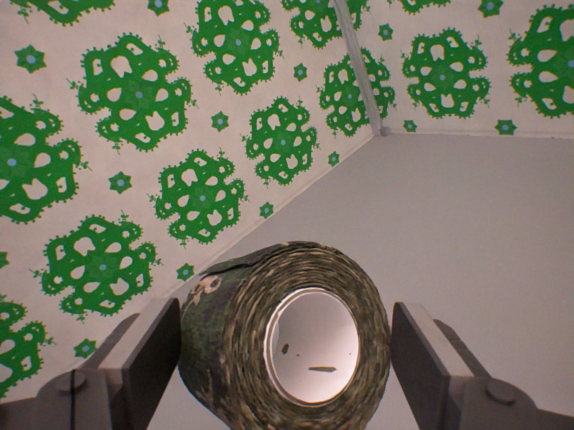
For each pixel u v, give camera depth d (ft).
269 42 2.325
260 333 0.318
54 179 1.837
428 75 2.366
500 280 1.418
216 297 0.343
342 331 0.379
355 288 0.374
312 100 2.596
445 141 2.463
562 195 1.644
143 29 1.919
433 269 1.599
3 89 1.658
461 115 2.357
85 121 1.860
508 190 1.816
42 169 1.801
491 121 2.227
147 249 2.167
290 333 0.474
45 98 1.750
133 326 0.313
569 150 1.874
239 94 2.286
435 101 2.442
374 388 0.359
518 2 1.763
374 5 2.361
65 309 1.988
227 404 0.296
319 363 0.398
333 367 0.375
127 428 0.272
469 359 0.296
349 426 0.337
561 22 1.683
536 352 1.153
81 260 1.982
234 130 2.316
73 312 2.013
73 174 1.878
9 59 1.649
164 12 1.958
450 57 2.183
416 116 2.636
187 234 2.285
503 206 1.739
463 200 1.893
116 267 2.090
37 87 1.725
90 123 1.874
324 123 2.696
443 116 2.464
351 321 0.363
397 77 2.559
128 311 2.180
